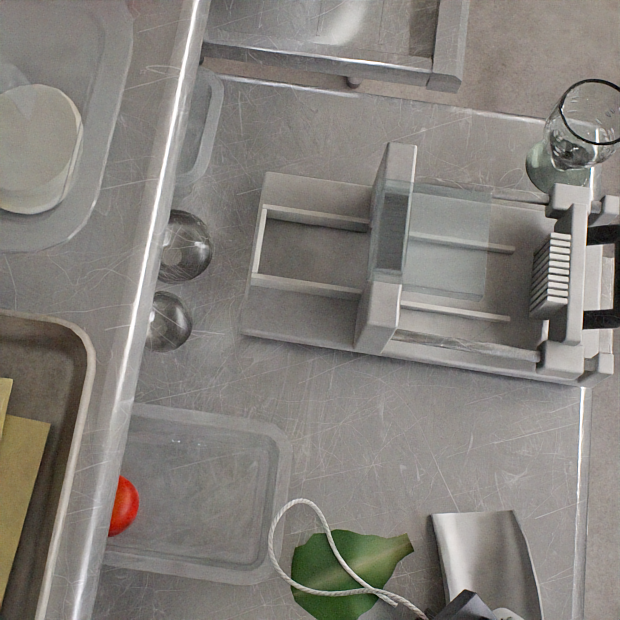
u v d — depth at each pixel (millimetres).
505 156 1236
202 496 1102
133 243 549
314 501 1100
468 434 1123
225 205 1216
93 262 545
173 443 1121
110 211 555
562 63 2290
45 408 518
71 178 550
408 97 2263
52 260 546
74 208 556
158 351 958
